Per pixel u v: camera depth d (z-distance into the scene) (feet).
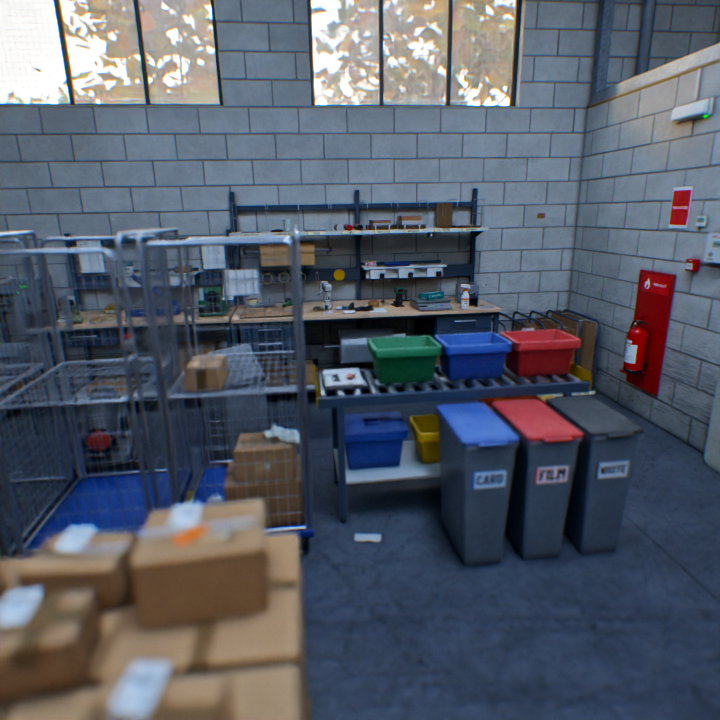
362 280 17.371
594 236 16.693
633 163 14.606
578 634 7.338
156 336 7.677
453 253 17.504
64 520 9.330
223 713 3.034
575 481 8.957
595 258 16.706
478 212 17.228
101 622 4.126
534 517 8.630
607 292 16.158
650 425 14.269
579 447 8.712
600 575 8.503
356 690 6.547
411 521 10.081
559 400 9.579
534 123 16.661
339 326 17.711
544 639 7.264
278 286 17.081
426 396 9.551
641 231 14.426
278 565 4.752
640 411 14.877
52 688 3.502
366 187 16.561
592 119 16.461
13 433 14.570
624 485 8.653
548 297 18.362
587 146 16.817
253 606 4.166
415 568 8.756
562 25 15.963
